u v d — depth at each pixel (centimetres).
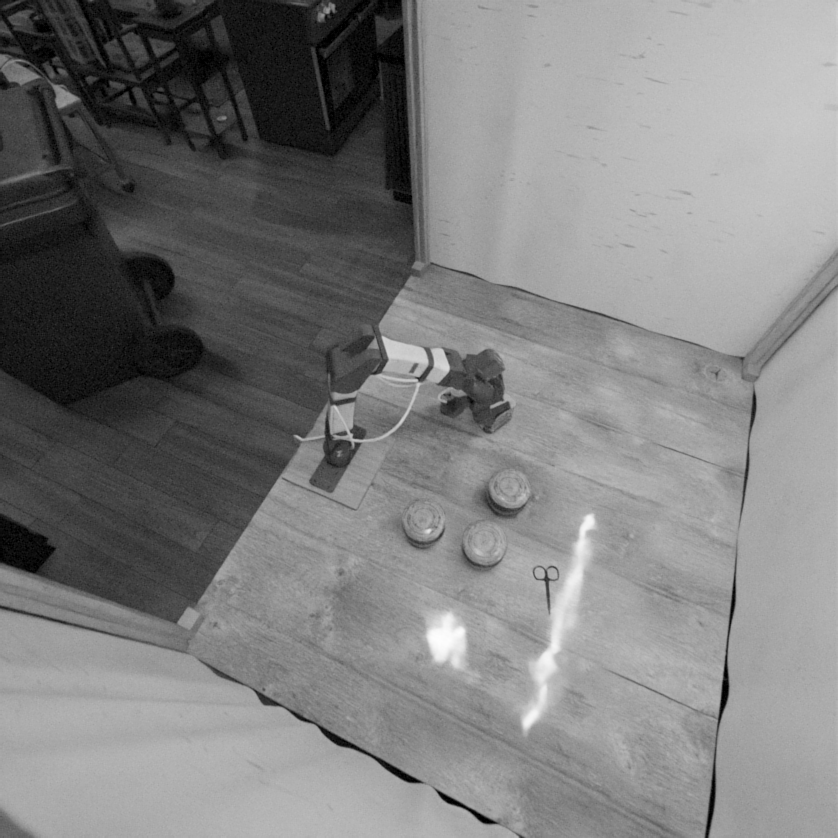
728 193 116.0
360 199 314.2
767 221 117.8
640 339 156.1
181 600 185.1
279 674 106.4
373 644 109.5
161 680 70.3
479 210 149.6
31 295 180.0
